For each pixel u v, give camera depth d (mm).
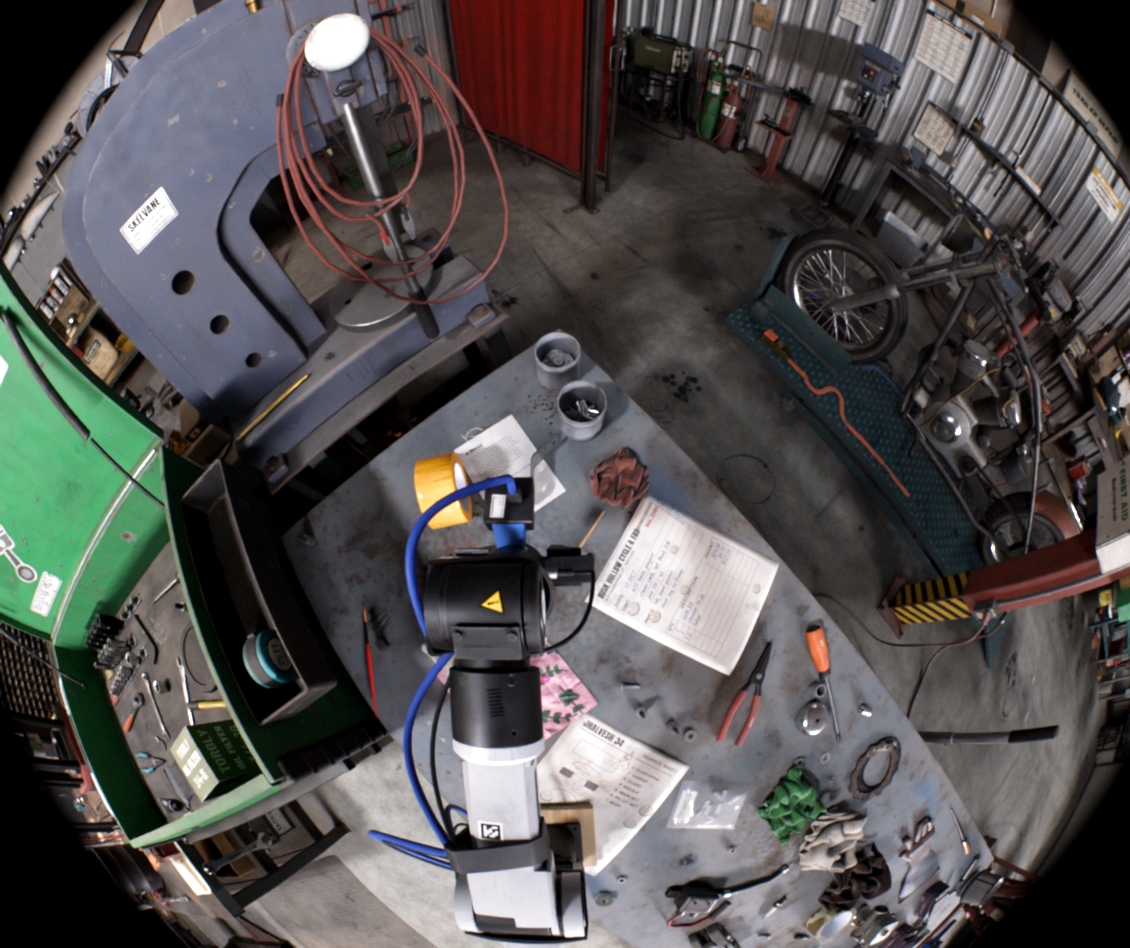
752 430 1717
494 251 2153
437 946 678
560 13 1182
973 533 1323
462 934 746
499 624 209
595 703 537
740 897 355
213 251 348
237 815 319
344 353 646
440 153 2765
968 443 1113
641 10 2237
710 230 2292
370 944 591
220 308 420
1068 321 993
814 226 2396
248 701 305
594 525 646
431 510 249
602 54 1315
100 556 335
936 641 1287
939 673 1215
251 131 263
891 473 1445
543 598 241
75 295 1001
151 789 237
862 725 493
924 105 1222
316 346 655
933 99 1122
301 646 367
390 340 681
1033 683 1018
